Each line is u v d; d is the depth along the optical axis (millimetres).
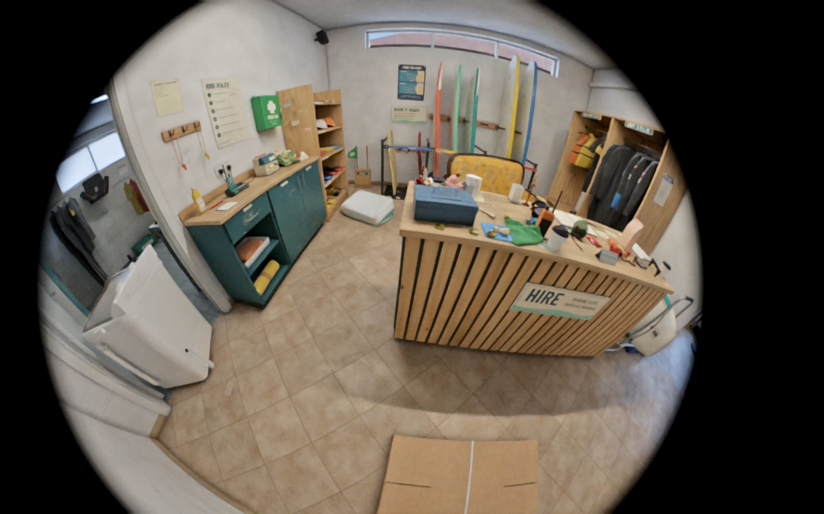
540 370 1186
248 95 1240
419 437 995
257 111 1369
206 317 1614
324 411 1119
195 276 1320
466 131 2422
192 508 402
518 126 2086
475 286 929
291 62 1519
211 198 1270
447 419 1054
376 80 2310
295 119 1756
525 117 1835
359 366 1329
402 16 1368
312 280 1912
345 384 1242
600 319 846
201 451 844
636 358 1016
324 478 839
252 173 1634
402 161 3246
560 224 864
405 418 1080
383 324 1558
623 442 602
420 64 2001
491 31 1311
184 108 774
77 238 1229
